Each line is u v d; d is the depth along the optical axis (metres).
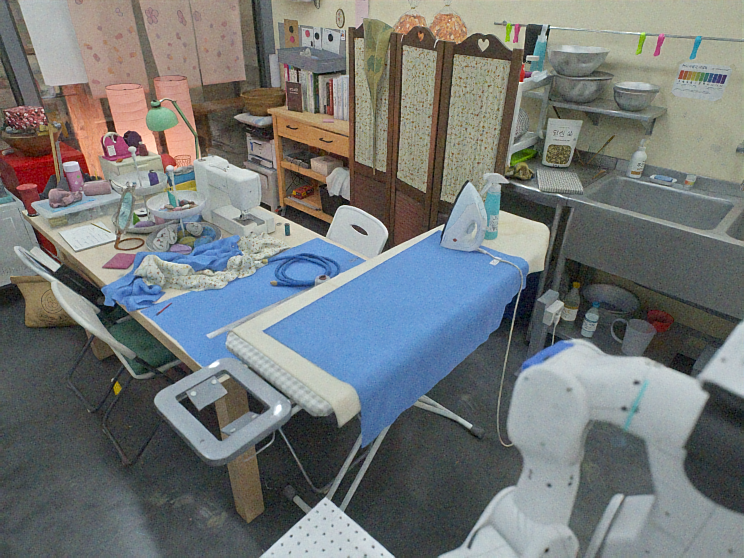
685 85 2.354
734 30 2.168
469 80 2.359
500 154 2.380
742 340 0.559
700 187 2.452
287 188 4.365
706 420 0.609
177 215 2.051
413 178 2.871
